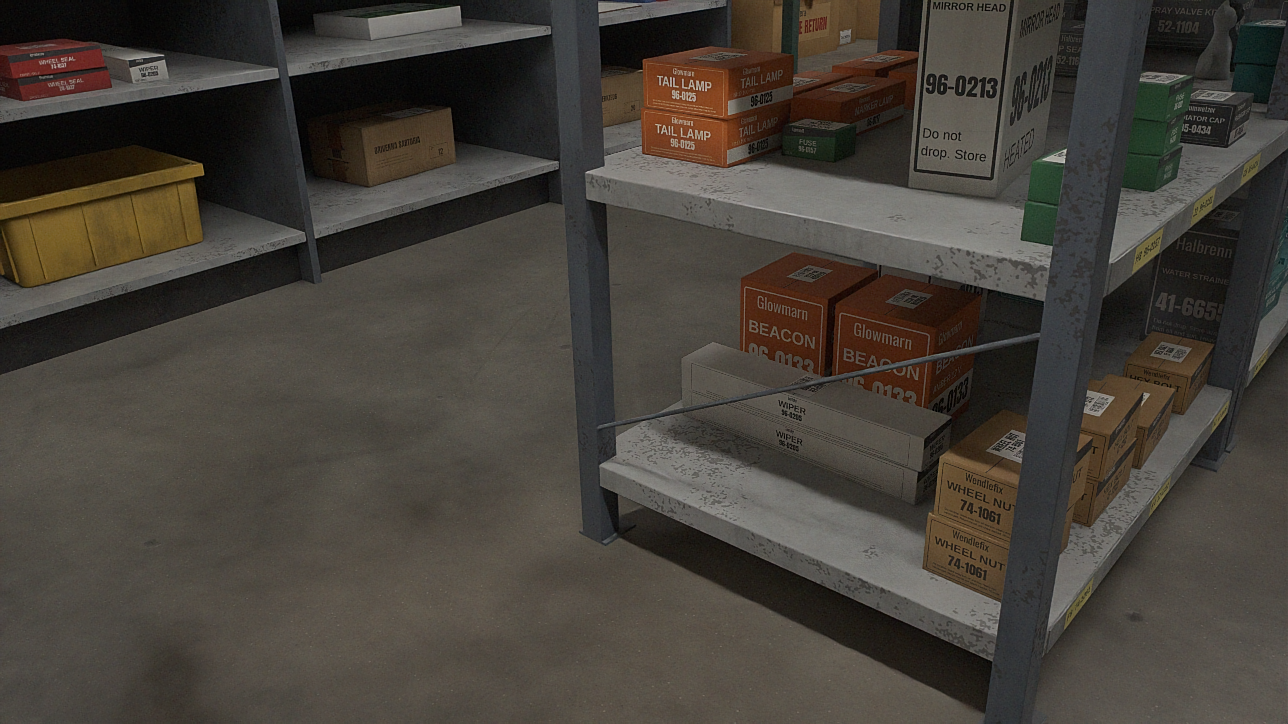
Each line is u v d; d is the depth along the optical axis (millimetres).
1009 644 1003
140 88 1943
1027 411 1435
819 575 1141
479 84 2915
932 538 1091
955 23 996
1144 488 1249
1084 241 828
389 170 2642
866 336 1346
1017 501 946
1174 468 1293
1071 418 888
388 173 2641
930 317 1308
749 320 1471
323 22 2564
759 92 1175
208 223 2356
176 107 2476
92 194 2010
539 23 2685
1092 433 1138
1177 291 1581
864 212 1005
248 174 2355
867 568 1117
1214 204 1088
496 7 2770
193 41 2320
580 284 1238
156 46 2441
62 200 1972
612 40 3527
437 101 3060
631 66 3510
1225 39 1573
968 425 1403
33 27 2332
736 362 1390
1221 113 1192
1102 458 1141
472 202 2674
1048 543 939
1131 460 1246
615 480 1319
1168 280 1584
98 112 2481
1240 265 1417
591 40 1129
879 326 1328
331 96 2940
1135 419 1217
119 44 2478
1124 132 799
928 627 1064
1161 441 1351
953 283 1537
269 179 2301
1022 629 988
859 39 4054
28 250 1963
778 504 1236
